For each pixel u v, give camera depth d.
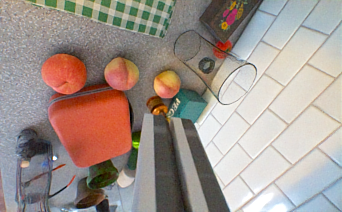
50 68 0.311
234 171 0.570
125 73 0.386
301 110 0.434
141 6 0.371
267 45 0.508
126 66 0.391
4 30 0.290
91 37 0.368
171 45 0.480
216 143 0.632
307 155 0.419
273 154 0.479
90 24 0.351
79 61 0.348
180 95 0.592
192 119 0.639
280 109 0.473
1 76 0.332
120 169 0.773
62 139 0.407
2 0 0.264
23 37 0.311
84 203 0.677
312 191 0.405
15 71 0.339
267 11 0.514
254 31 0.542
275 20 0.494
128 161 0.723
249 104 0.543
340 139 0.373
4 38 0.297
